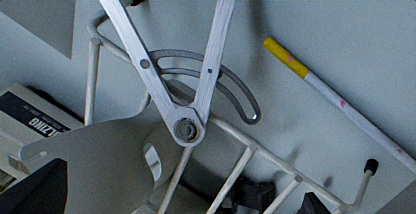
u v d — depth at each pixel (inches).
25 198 3.51
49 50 14.81
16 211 3.34
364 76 11.53
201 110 10.55
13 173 17.07
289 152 14.75
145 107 11.37
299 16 10.84
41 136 15.67
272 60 12.11
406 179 13.91
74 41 14.09
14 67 16.14
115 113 16.25
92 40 10.23
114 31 13.20
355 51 11.06
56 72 15.57
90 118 12.58
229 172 16.72
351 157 13.97
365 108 12.31
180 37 12.55
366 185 13.06
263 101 13.38
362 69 11.39
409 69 10.95
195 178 17.79
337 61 11.46
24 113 15.71
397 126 12.43
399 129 12.48
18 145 15.24
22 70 16.12
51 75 15.79
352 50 11.07
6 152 15.92
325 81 12.06
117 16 9.50
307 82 11.88
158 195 17.04
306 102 12.85
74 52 14.48
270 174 15.99
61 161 4.29
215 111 14.41
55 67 15.38
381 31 10.43
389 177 14.09
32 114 15.85
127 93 15.17
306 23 10.92
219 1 9.74
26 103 15.92
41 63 15.46
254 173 16.26
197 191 18.49
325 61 11.58
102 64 14.47
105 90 15.44
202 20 11.86
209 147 15.96
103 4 9.38
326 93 11.93
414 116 11.98
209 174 17.25
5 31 14.81
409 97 11.57
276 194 16.80
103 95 15.68
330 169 14.72
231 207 18.57
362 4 10.09
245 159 11.62
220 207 18.86
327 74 11.87
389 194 14.70
